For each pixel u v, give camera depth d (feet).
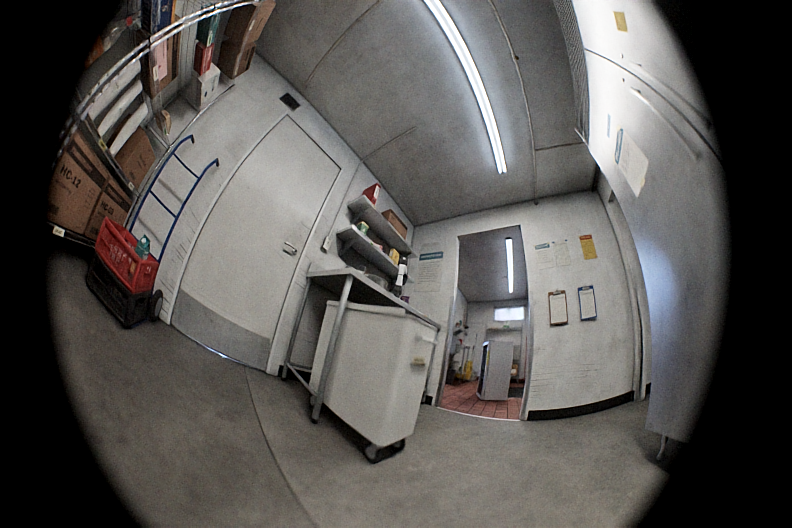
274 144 4.213
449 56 3.107
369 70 3.994
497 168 5.568
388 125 5.621
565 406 2.207
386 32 2.871
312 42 3.116
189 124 1.740
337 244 5.929
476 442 2.370
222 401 1.299
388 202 8.533
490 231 7.114
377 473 1.415
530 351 4.010
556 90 2.250
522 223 6.029
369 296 4.602
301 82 4.390
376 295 4.312
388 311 2.671
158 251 1.448
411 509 0.770
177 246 1.937
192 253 2.313
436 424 3.525
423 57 3.352
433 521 0.558
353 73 4.124
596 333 2.386
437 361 6.061
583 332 2.816
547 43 1.313
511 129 4.186
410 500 0.922
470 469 1.456
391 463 1.710
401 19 2.465
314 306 4.968
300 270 4.750
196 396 0.909
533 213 5.787
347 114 5.490
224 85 2.391
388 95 4.651
